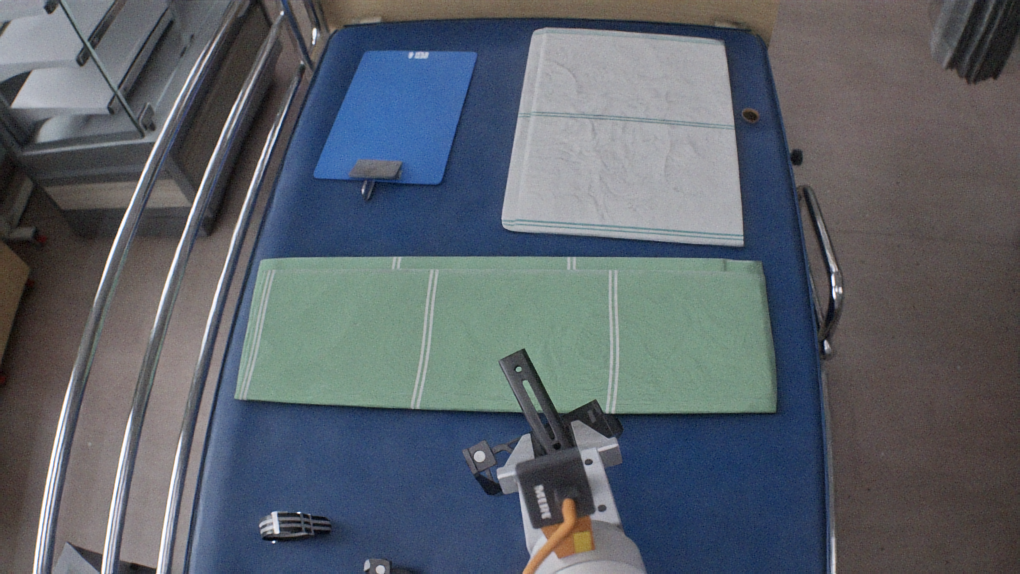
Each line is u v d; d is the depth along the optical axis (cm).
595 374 91.0
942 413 158.9
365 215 106.7
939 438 155.8
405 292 98.1
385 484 86.0
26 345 181.3
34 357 179.0
